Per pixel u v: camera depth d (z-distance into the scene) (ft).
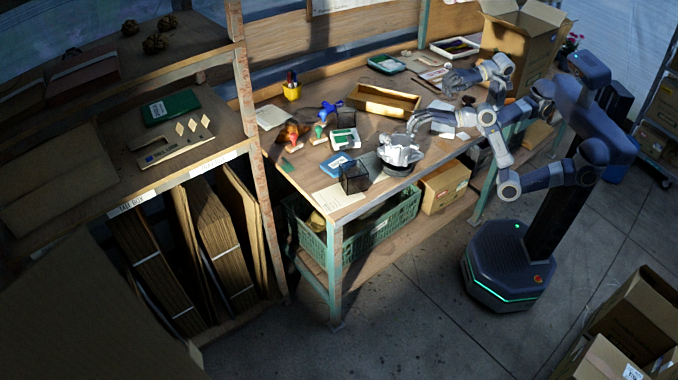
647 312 4.223
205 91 4.406
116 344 0.853
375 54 6.367
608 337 4.989
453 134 4.780
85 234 0.663
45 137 2.267
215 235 4.361
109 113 4.101
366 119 5.107
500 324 5.996
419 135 4.872
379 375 5.415
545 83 4.427
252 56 5.052
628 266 6.738
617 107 3.695
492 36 5.284
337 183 4.191
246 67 3.189
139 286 4.031
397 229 6.435
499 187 4.143
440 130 4.821
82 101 2.349
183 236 4.561
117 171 3.337
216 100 4.241
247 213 4.848
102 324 0.787
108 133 3.811
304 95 5.552
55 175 2.690
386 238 6.337
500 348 5.671
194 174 3.502
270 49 5.172
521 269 5.857
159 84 2.731
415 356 5.639
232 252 4.767
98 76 2.432
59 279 0.637
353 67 6.230
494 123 3.756
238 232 5.558
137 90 2.627
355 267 5.956
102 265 0.730
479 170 7.506
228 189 5.189
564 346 5.591
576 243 7.246
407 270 6.841
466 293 6.472
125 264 3.853
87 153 2.808
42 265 0.589
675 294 4.293
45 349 0.647
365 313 6.208
